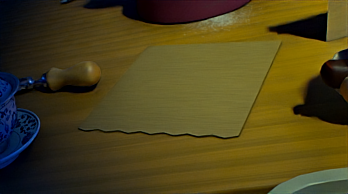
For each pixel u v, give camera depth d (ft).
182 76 1.802
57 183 1.447
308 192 1.055
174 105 1.645
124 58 2.070
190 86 1.726
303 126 1.391
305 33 1.862
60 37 2.467
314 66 1.647
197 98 1.646
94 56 2.164
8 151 1.598
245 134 1.425
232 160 1.342
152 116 1.620
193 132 1.485
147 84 1.814
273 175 1.253
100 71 1.854
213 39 2.014
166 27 2.242
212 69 1.791
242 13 2.165
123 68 1.991
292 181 1.062
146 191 1.320
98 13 2.633
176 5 2.186
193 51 1.948
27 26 2.741
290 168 1.259
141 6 2.337
